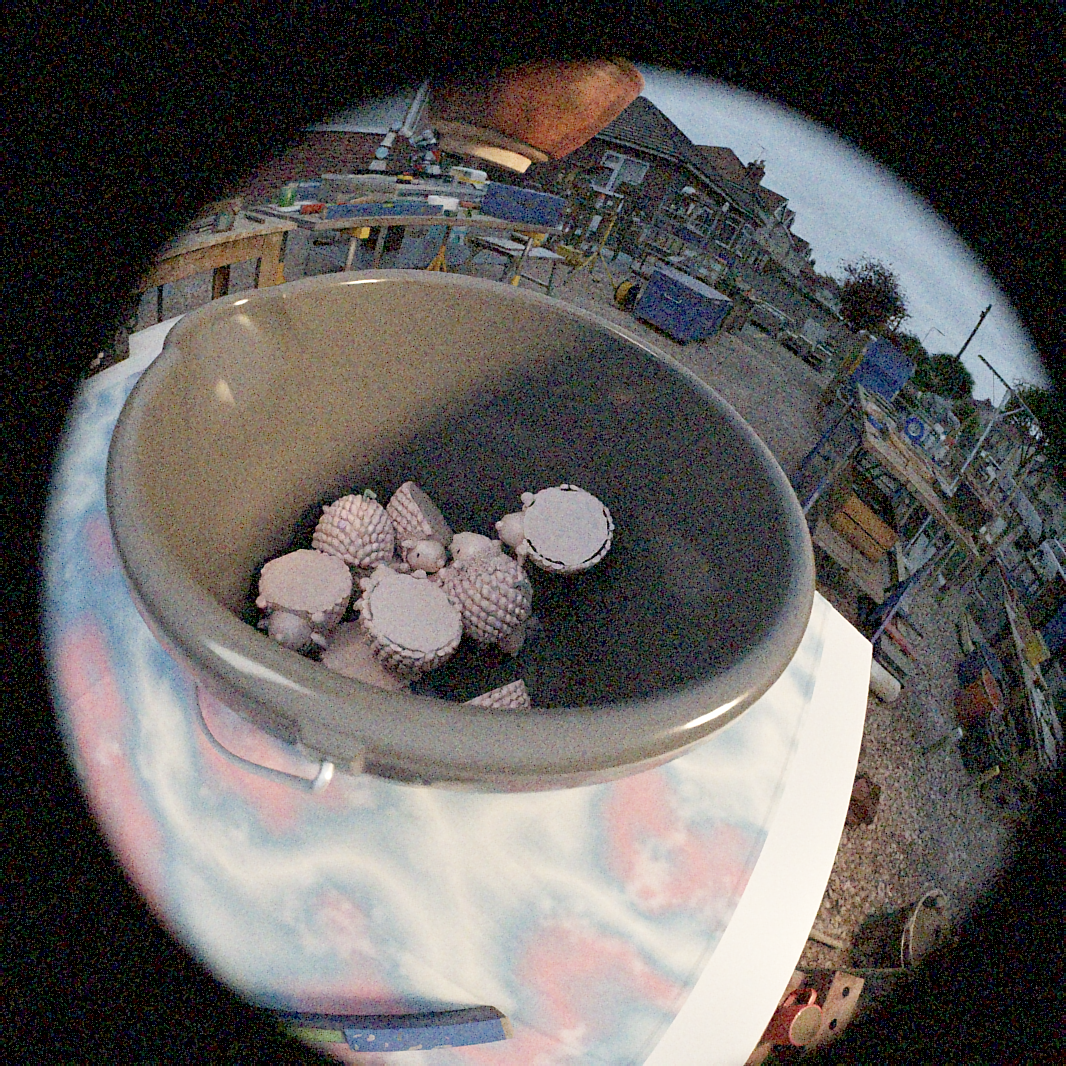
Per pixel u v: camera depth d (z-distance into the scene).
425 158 2.296
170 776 0.223
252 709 0.085
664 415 0.317
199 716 0.135
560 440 0.370
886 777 1.508
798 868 0.355
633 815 0.346
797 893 0.336
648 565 0.331
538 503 0.340
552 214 1.978
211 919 0.176
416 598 0.290
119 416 0.106
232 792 0.242
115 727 0.216
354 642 0.300
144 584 0.083
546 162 9.795
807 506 1.877
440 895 0.259
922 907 0.933
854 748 0.480
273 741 0.279
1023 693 1.765
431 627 0.280
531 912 0.271
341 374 0.287
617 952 0.267
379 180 1.864
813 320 9.074
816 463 3.339
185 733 0.248
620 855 0.321
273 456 0.268
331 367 0.277
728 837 0.358
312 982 0.182
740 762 0.413
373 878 0.250
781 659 0.148
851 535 1.947
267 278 1.057
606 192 9.750
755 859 0.350
